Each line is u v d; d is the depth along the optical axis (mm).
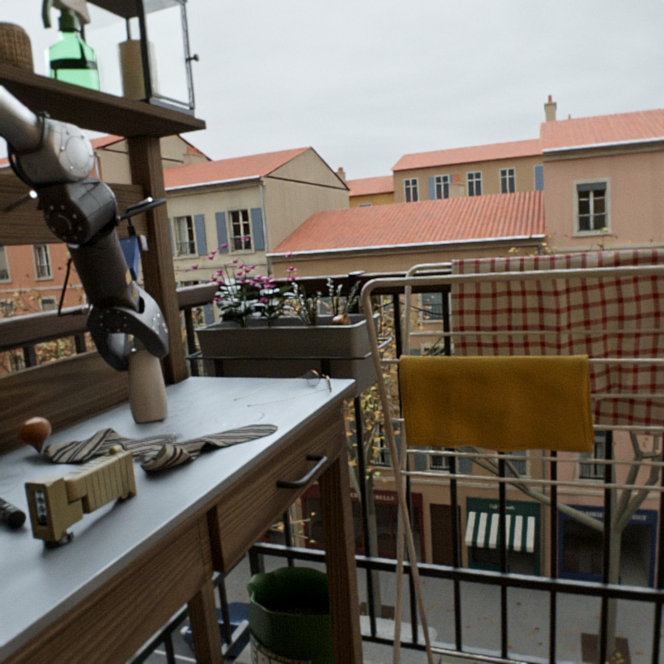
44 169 661
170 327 1124
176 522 558
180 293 1282
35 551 501
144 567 552
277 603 1464
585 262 1087
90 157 698
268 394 994
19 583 450
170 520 550
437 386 916
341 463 1040
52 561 483
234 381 1113
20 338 892
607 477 1197
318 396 956
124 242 871
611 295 1085
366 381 1221
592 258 1086
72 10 834
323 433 942
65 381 900
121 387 1018
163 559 579
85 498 543
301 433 834
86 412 940
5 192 801
